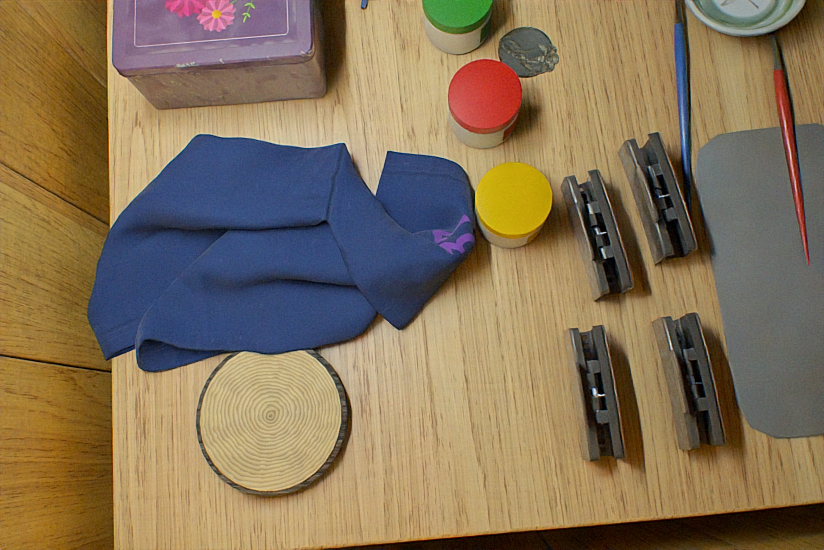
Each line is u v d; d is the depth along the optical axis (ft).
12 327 1.737
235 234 1.953
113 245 1.999
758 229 1.944
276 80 1.979
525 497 1.855
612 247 1.847
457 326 1.952
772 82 2.027
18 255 1.795
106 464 2.132
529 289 1.958
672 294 1.931
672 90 2.042
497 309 1.953
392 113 2.084
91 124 2.268
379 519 1.868
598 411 1.786
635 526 2.410
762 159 1.980
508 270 1.972
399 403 1.922
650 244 1.930
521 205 1.842
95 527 2.027
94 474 2.055
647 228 1.921
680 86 2.018
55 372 1.908
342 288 1.951
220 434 1.885
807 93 2.015
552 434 1.881
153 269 2.025
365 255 1.868
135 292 2.012
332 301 1.943
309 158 1.990
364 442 1.908
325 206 1.924
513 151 2.038
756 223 1.947
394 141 2.067
